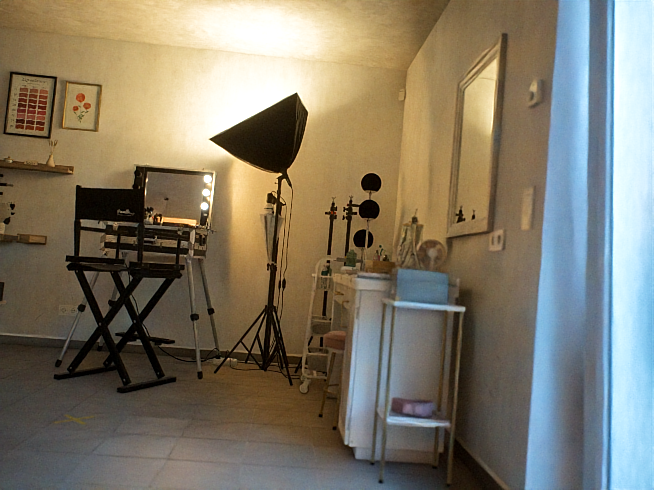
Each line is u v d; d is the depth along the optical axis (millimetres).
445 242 3237
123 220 3456
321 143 4849
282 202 4813
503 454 2174
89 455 2310
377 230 4856
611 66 1875
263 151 4144
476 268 2667
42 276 4673
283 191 4817
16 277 4660
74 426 2664
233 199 4789
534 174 2109
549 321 1988
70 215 4702
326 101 4863
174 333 4725
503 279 2324
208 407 3198
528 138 2193
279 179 4233
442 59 3677
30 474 2073
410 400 2428
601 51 1895
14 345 4598
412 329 2556
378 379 2488
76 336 4675
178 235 3688
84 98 4730
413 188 4232
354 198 4852
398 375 2545
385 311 2499
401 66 4829
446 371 2559
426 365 2554
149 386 3542
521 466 2009
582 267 2001
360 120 4876
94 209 3549
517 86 2351
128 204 3440
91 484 2032
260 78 4834
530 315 2041
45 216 4689
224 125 4803
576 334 1992
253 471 2285
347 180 4853
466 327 2739
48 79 4716
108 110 4747
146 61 4779
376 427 2481
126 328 4702
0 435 2459
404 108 4881
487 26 2812
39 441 2424
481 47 2879
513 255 2242
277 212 4228
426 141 3935
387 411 2282
